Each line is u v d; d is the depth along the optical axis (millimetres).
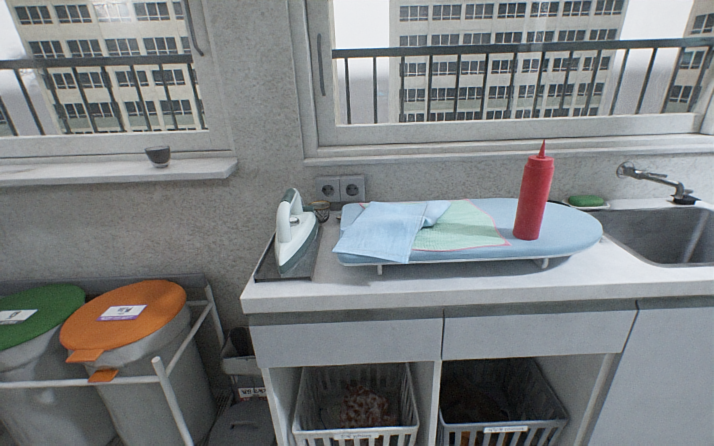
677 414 874
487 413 1155
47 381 869
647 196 1104
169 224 1101
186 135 1063
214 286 1206
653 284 687
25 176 934
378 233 727
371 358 765
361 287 697
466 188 1076
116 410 954
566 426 980
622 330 750
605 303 732
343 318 723
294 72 942
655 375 812
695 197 1043
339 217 999
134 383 918
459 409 1176
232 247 1142
